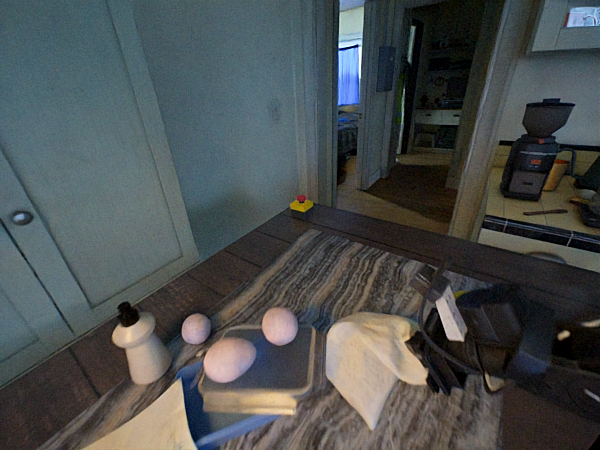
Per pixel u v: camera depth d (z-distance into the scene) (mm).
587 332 290
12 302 625
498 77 1174
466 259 763
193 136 1285
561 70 1064
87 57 634
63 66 603
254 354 403
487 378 336
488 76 1193
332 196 2685
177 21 1101
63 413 458
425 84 4916
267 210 1892
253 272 771
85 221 708
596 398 245
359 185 3450
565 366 260
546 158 887
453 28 4416
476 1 4128
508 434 393
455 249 809
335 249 845
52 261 663
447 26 4451
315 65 1659
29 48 554
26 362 667
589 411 252
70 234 687
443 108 4453
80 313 742
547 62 1078
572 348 287
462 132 3015
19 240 605
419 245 839
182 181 1293
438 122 4593
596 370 248
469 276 699
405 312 604
